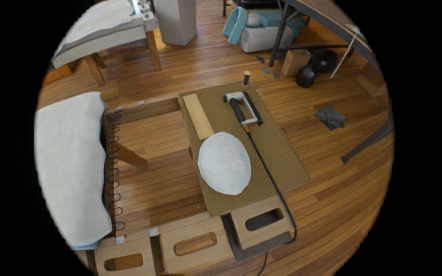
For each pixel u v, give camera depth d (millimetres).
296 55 1685
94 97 701
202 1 3647
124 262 685
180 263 474
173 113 1611
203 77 1925
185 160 1333
